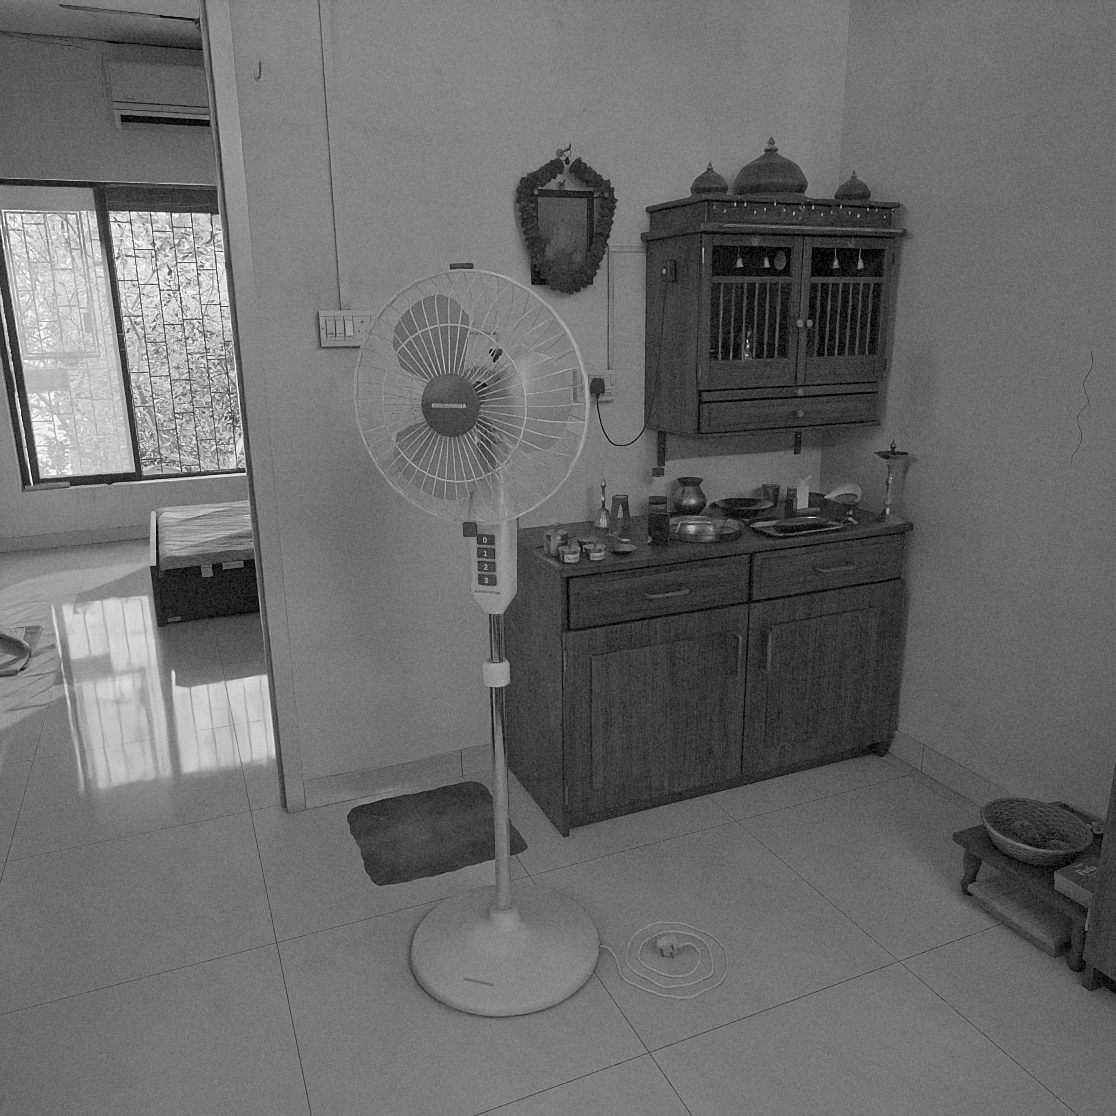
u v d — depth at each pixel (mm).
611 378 2547
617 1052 1675
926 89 2381
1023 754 2343
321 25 2070
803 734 2583
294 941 1986
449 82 2219
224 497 5797
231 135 2049
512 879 2195
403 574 2477
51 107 4848
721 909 2073
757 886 2154
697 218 2293
